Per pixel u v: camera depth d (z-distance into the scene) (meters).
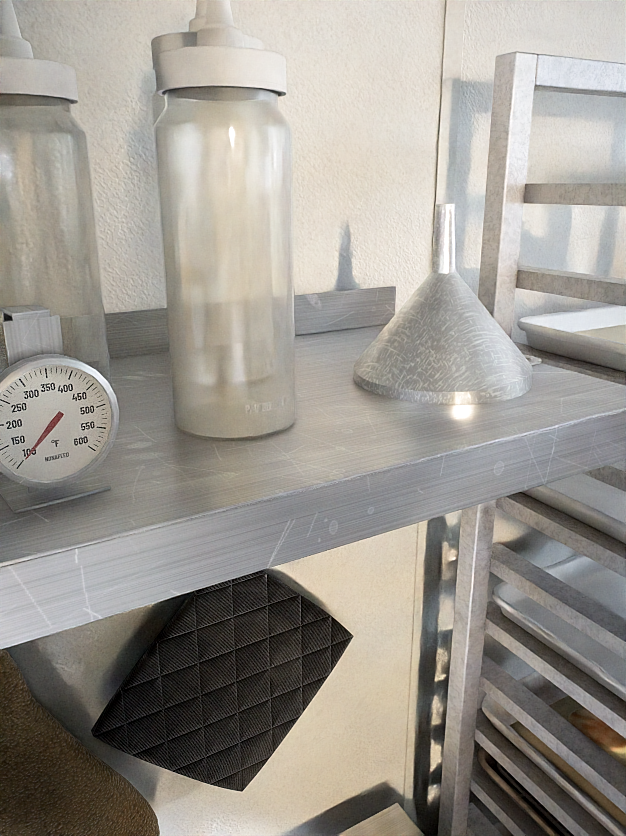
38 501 0.313
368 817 0.922
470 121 0.694
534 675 0.862
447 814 0.852
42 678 0.625
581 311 0.717
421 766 0.951
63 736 0.573
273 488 0.328
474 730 0.814
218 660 0.638
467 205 0.721
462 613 0.761
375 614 0.821
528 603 0.787
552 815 0.786
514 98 0.586
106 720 0.595
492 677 0.786
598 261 0.848
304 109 0.601
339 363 0.554
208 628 0.622
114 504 0.313
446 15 0.644
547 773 0.745
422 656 0.883
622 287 0.551
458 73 0.668
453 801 0.836
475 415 0.429
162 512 0.305
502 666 0.982
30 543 0.279
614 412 0.437
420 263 0.711
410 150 0.667
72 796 0.583
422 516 0.375
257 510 0.319
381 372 0.473
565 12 0.716
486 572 0.744
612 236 0.849
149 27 0.521
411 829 0.854
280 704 0.693
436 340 0.460
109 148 0.530
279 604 0.657
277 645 0.670
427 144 0.675
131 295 0.570
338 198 0.642
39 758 0.561
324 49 0.595
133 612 0.653
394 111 0.647
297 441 0.388
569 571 0.828
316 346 0.611
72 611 0.286
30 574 0.272
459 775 0.825
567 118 0.758
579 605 0.657
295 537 0.335
